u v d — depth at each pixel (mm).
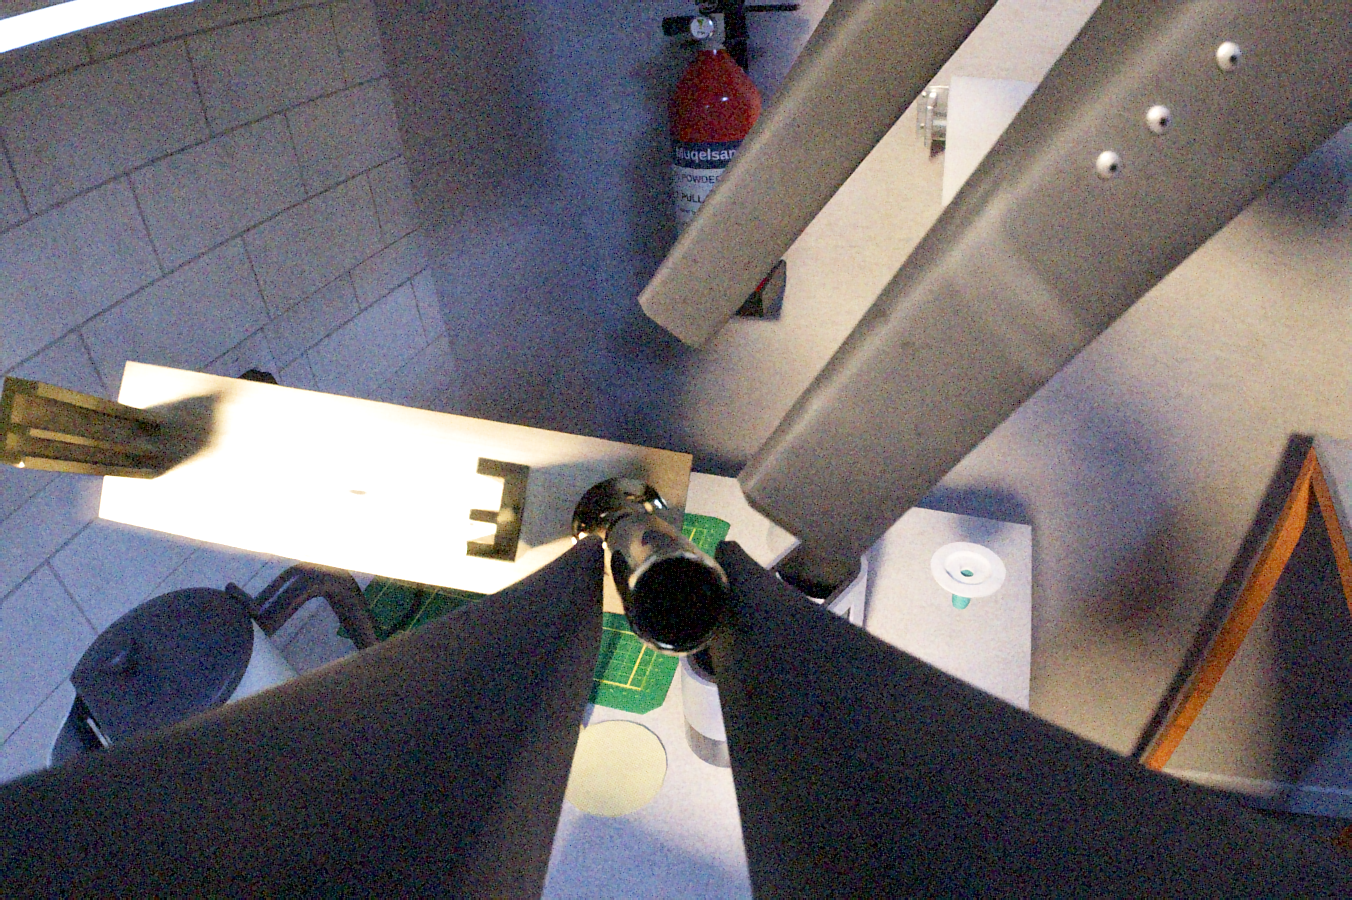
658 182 953
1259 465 850
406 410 163
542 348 965
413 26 627
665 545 88
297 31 502
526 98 828
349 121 579
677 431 1187
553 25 847
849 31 135
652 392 1160
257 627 358
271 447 158
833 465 78
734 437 1154
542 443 167
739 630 76
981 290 68
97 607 426
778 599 76
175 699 300
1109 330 841
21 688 372
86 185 376
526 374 938
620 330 1114
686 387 1132
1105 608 1078
